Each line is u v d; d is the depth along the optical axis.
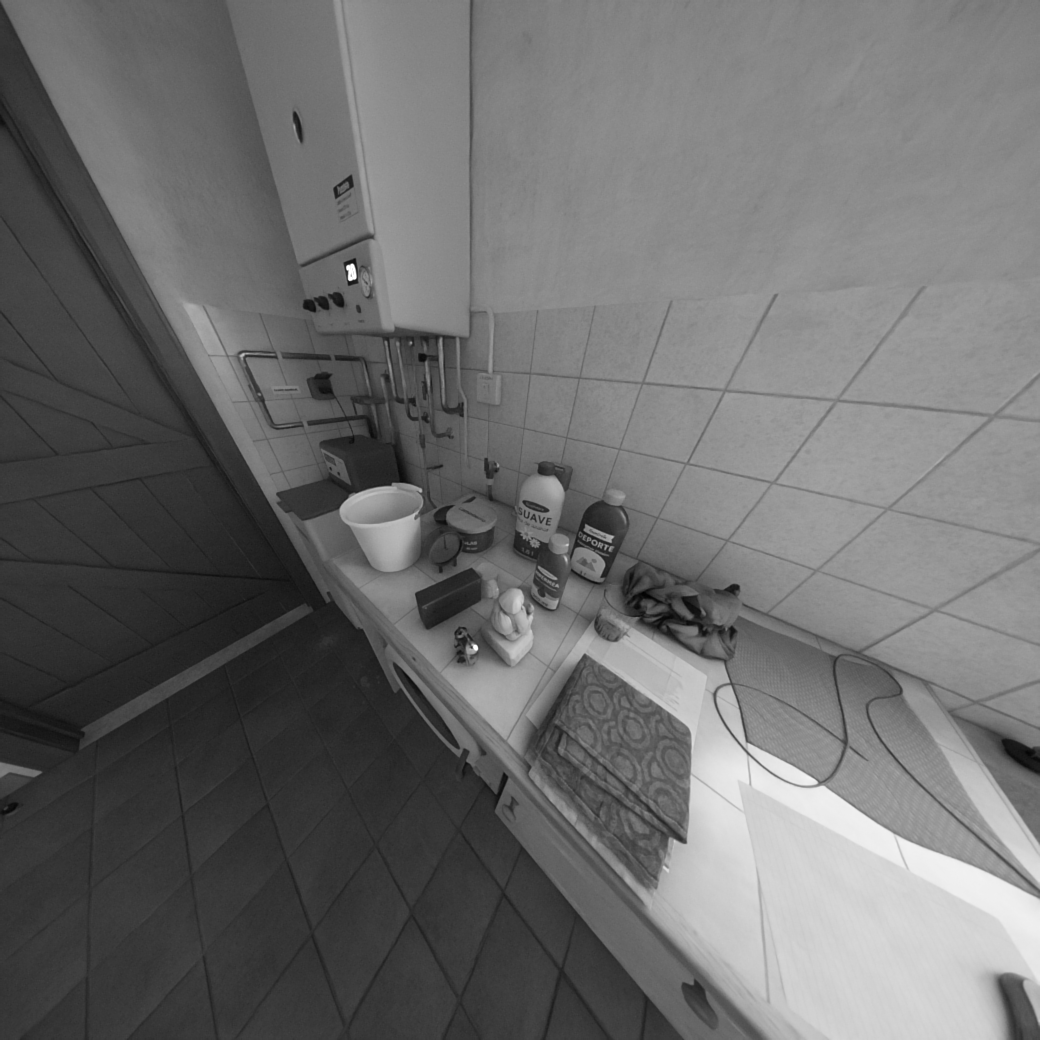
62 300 0.640
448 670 0.429
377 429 1.253
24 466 0.677
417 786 0.905
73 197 0.558
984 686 0.412
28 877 0.685
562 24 0.394
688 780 0.296
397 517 0.692
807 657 0.483
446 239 0.571
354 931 0.660
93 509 0.804
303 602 1.525
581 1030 0.572
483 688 0.408
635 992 0.612
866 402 0.369
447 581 0.498
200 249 0.728
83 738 0.948
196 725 1.008
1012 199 0.260
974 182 0.268
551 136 0.459
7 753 0.779
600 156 0.433
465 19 0.441
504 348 0.689
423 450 0.988
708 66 0.335
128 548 0.895
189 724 1.009
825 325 0.363
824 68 0.290
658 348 0.491
